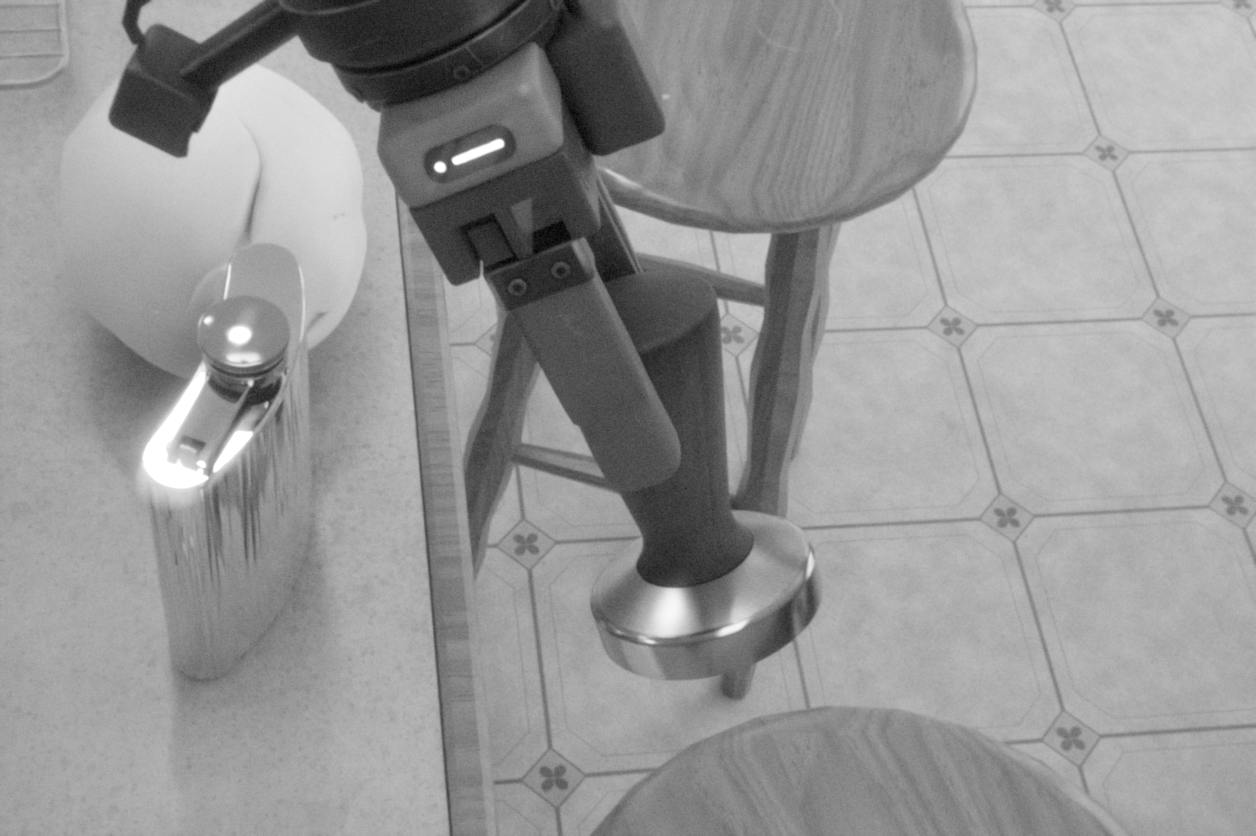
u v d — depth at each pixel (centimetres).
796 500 182.5
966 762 98.2
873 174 121.1
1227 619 180.9
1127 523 185.8
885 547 180.7
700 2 128.7
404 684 65.2
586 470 151.4
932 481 185.7
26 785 61.6
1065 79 220.3
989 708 172.2
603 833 93.9
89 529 67.2
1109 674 175.8
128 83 42.0
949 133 124.5
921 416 190.1
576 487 180.2
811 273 130.7
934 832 95.9
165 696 63.9
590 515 178.6
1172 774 170.8
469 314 190.3
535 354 42.2
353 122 79.6
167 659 64.7
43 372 70.6
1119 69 222.4
